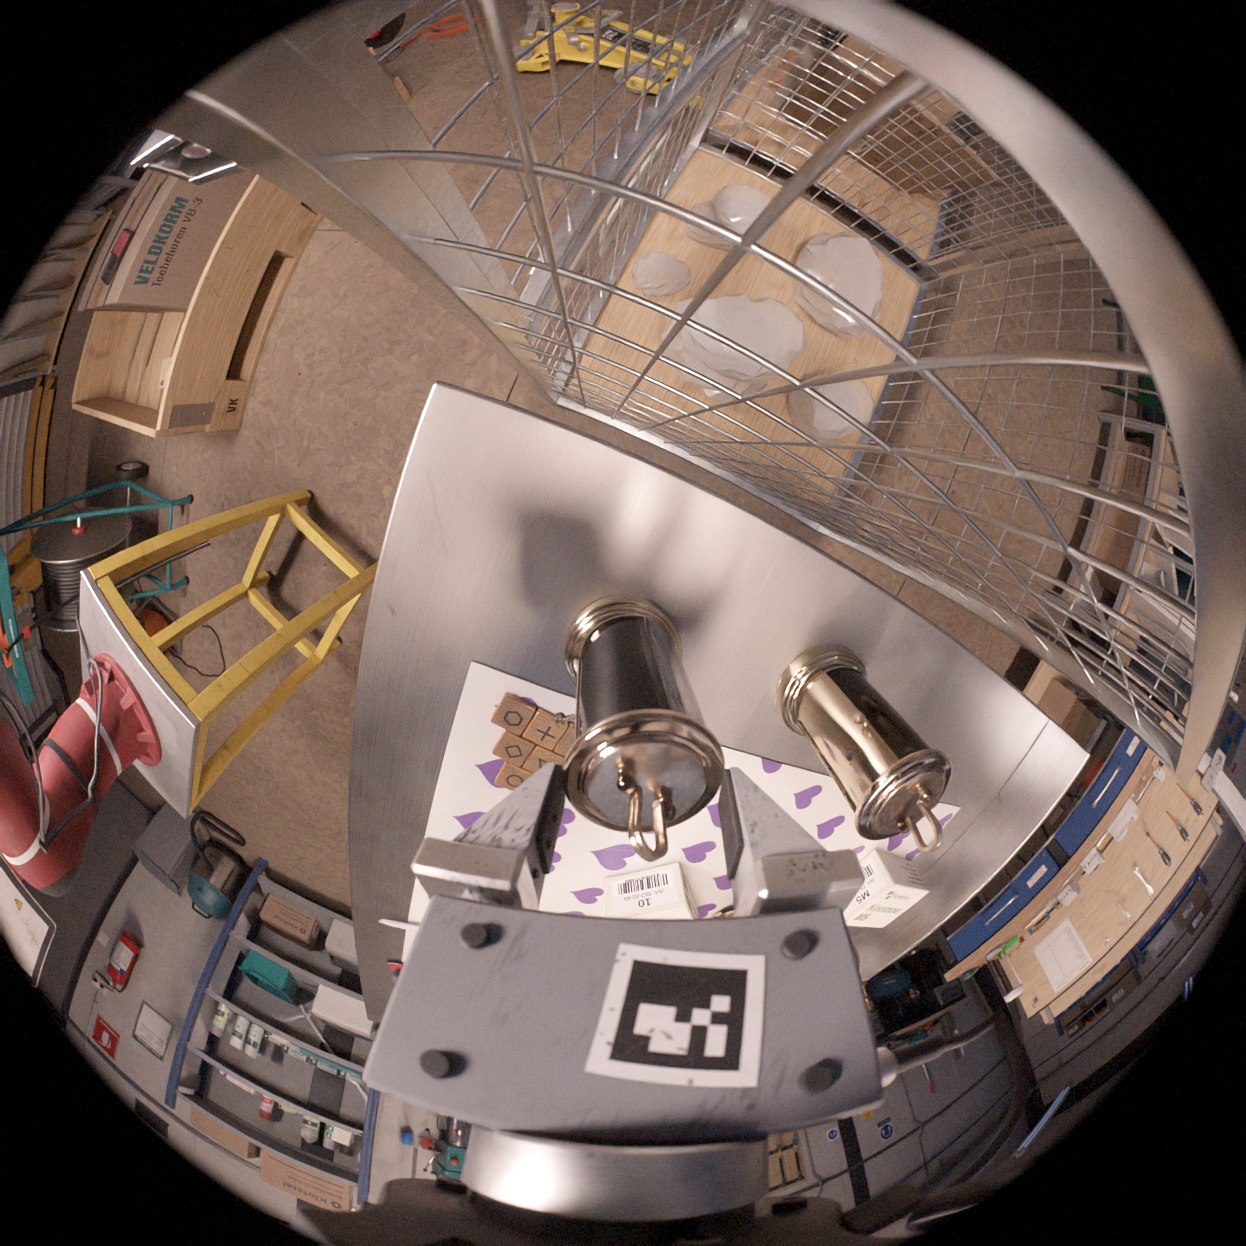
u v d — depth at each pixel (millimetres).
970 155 193
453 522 193
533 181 70
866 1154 833
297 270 677
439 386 167
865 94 203
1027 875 790
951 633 1213
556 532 198
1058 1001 493
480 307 220
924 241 611
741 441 391
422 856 89
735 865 106
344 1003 1202
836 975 56
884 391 798
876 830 151
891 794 143
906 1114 1132
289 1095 672
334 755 1297
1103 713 1166
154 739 369
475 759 246
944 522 1056
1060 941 681
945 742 270
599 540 200
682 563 206
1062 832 732
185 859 1361
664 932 71
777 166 559
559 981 61
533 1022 53
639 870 297
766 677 234
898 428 946
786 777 265
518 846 99
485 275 210
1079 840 649
